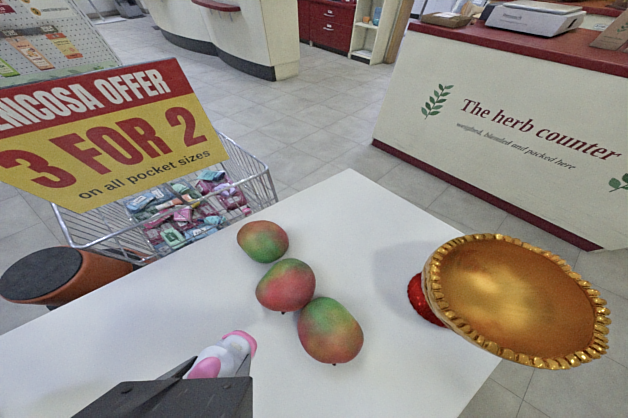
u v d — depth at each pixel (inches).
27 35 47.64
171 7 110.94
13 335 14.51
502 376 36.17
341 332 12.11
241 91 98.69
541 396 34.66
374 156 71.25
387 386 13.12
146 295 16.20
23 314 41.04
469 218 56.19
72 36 51.21
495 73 39.78
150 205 33.78
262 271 17.45
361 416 12.30
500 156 48.81
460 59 41.87
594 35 38.96
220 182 36.46
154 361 13.74
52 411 12.27
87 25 51.20
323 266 17.77
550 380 35.92
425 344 14.49
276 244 15.93
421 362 13.88
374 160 70.00
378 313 15.63
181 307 15.71
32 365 13.54
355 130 80.44
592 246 49.02
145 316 15.32
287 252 18.50
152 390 5.21
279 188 61.89
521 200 52.31
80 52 53.83
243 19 85.97
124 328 14.85
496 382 35.68
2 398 12.58
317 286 16.76
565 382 35.79
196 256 18.17
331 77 109.37
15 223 53.53
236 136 77.18
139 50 129.96
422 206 58.46
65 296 29.99
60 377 13.19
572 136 38.49
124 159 14.01
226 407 4.79
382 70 115.73
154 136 13.95
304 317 13.15
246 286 16.70
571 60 32.73
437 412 12.44
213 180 36.12
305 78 108.24
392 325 15.16
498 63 38.59
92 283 32.00
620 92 31.77
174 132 14.48
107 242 50.62
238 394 5.21
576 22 38.18
